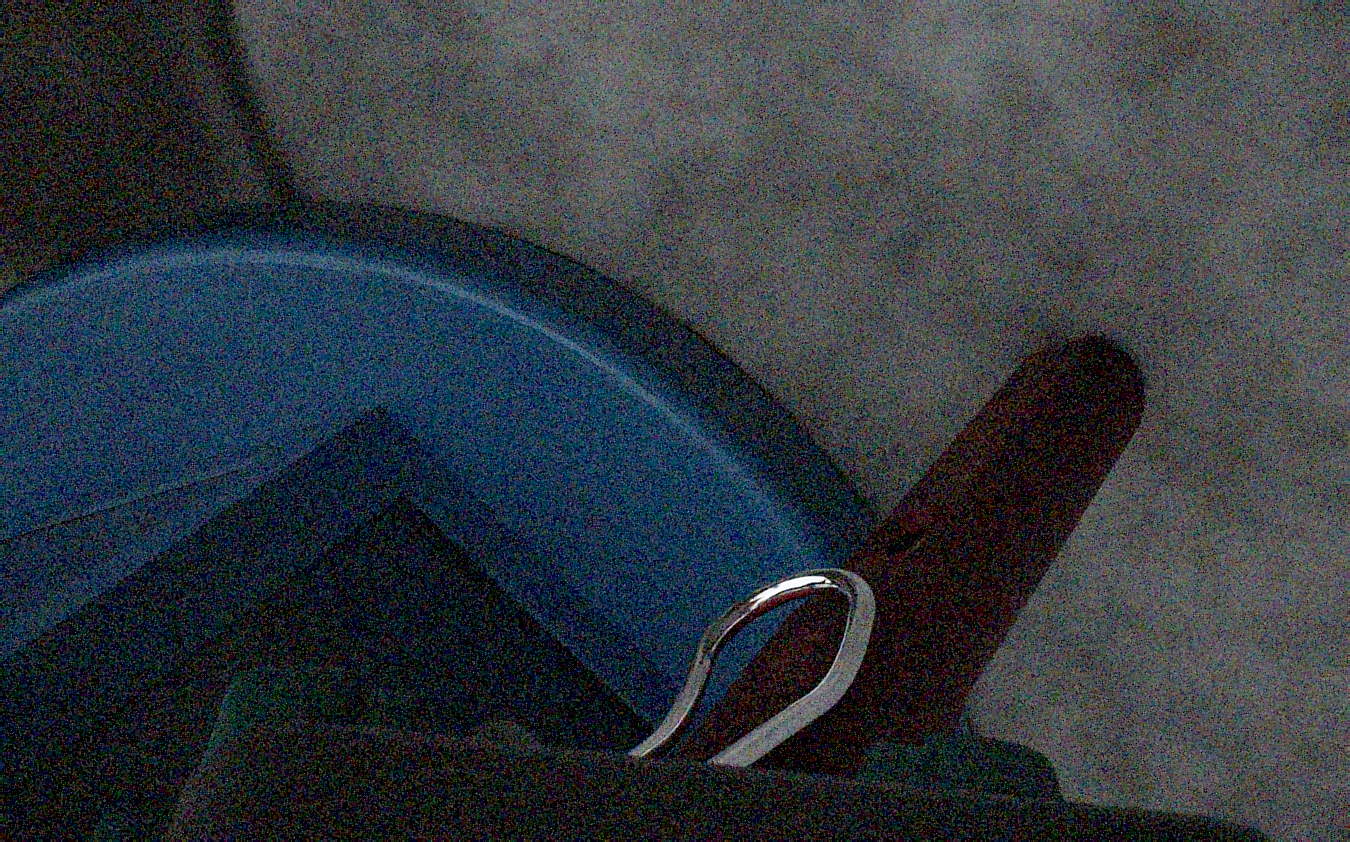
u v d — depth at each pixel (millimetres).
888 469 297
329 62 304
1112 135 281
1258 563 287
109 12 309
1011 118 284
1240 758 293
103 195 315
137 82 310
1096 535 292
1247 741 292
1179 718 294
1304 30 273
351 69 303
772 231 294
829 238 292
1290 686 290
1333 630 287
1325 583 286
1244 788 294
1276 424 283
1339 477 283
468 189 303
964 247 288
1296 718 290
